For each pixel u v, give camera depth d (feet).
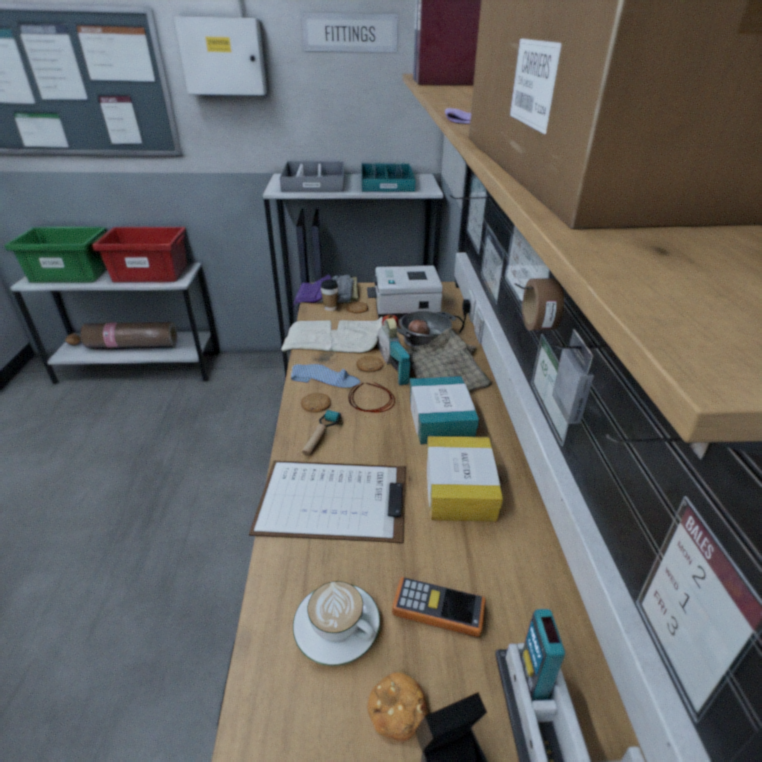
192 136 8.915
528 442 3.995
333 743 2.630
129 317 10.752
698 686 2.160
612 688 2.864
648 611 2.522
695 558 2.155
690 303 1.111
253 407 9.715
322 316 6.395
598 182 1.426
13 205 9.407
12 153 8.878
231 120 8.807
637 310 1.082
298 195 8.201
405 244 10.171
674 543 2.297
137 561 6.948
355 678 2.887
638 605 2.583
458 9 4.434
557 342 3.611
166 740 5.248
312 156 9.187
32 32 7.979
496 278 5.174
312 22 8.094
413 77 5.098
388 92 8.690
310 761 2.567
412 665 2.948
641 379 0.963
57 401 9.801
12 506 7.707
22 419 9.356
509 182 1.932
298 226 8.673
